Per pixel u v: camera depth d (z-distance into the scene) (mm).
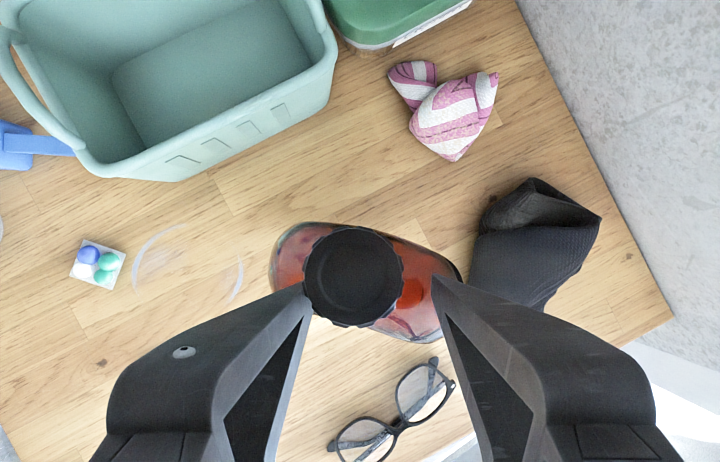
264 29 368
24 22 273
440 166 382
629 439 64
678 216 335
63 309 357
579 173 392
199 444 66
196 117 363
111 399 68
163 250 363
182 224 364
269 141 371
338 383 373
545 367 69
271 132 358
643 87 307
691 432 1350
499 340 84
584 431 66
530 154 388
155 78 361
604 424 67
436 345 380
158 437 67
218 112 365
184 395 68
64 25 296
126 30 328
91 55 330
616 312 393
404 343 378
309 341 372
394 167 379
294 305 117
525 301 340
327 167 374
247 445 96
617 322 393
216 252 366
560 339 79
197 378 70
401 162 379
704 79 264
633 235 397
